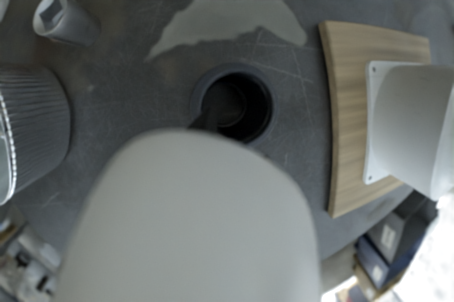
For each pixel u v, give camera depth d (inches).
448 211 58.15
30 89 3.01
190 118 5.27
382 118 4.21
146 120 5.21
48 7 2.15
